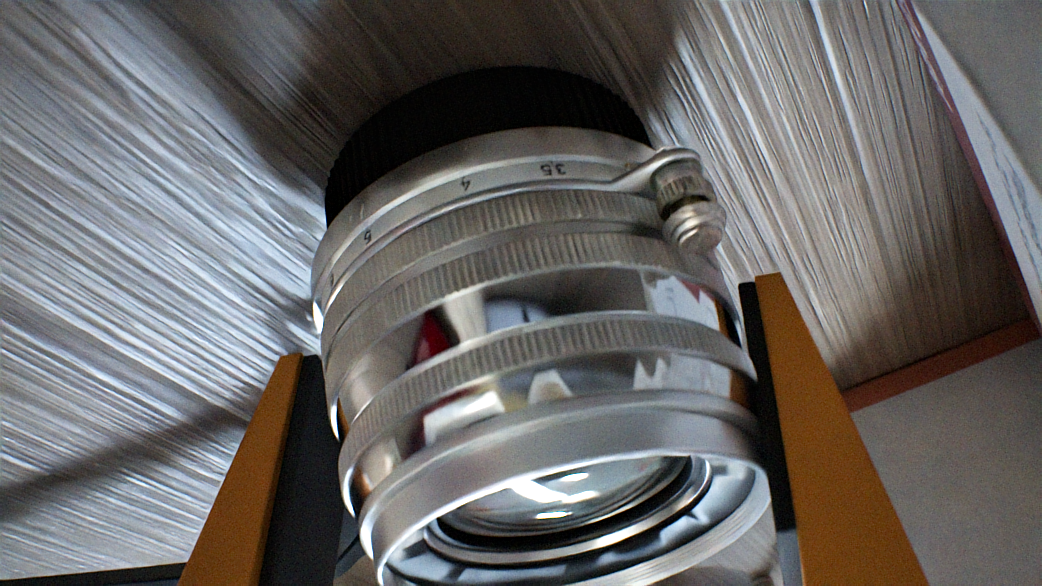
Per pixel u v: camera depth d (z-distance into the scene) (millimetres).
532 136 104
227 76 108
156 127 111
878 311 181
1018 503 180
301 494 112
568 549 119
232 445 174
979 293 184
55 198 117
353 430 99
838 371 199
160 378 153
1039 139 85
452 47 111
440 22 108
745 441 96
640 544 117
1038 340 193
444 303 96
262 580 103
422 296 96
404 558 105
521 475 86
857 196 150
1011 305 192
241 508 109
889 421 198
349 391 102
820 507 89
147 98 108
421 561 107
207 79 107
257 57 106
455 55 112
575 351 90
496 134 104
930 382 199
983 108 90
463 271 96
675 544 118
